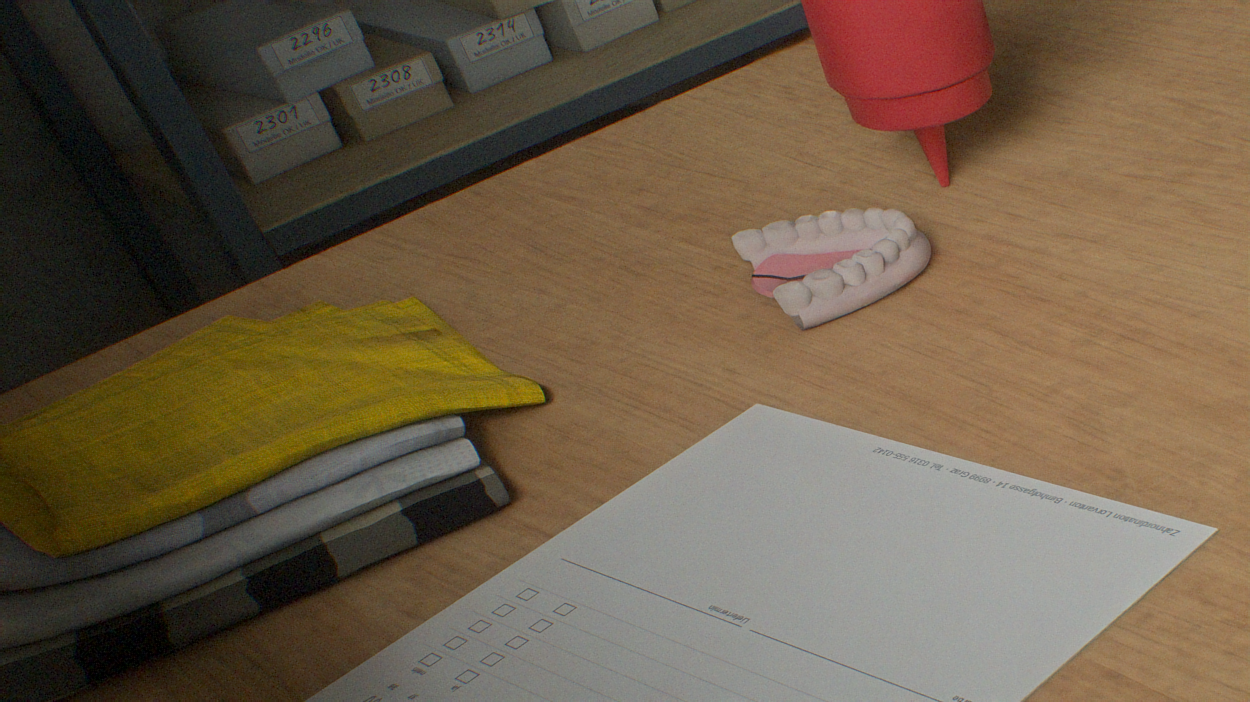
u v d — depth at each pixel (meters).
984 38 0.578
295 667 0.454
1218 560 0.421
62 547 0.474
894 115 0.583
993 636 0.412
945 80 0.572
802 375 0.531
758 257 0.586
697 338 0.563
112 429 0.551
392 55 1.607
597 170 0.696
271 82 1.538
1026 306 0.541
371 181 1.512
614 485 0.499
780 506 0.473
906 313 0.552
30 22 1.629
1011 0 0.772
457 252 0.654
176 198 1.598
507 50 1.656
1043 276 0.555
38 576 0.478
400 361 0.564
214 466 0.497
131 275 1.779
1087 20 0.735
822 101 0.713
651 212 0.652
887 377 0.521
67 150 1.647
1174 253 0.552
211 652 0.466
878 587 0.435
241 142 1.533
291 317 0.630
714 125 0.713
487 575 0.473
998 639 0.410
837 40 0.567
